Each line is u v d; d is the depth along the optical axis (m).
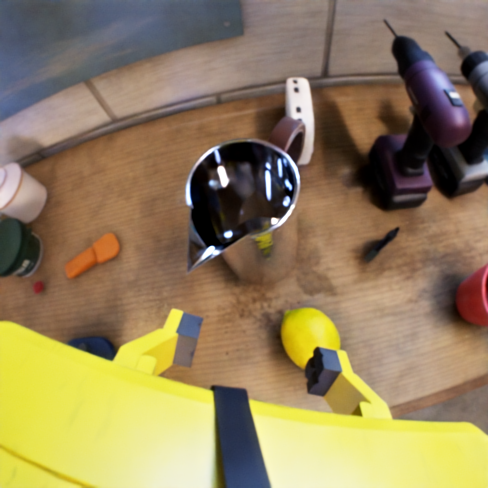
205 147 0.535
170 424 0.067
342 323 0.429
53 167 0.577
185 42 0.394
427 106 0.281
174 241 0.493
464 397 1.095
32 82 0.379
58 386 0.065
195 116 0.558
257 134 0.530
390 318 0.422
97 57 0.379
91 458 0.052
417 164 0.379
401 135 0.423
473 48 0.419
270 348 0.432
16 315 0.495
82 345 0.441
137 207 0.518
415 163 0.378
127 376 0.076
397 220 0.459
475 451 0.075
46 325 0.482
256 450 0.062
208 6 0.337
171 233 0.497
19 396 0.057
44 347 0.073
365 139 0.504
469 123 0.258
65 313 0.483
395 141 0.421
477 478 0.065
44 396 0.060
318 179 0.492
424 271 0.433
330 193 0.484
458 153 0.405
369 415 0.095
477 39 0.394
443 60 0.465
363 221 0.465
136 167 0.542
